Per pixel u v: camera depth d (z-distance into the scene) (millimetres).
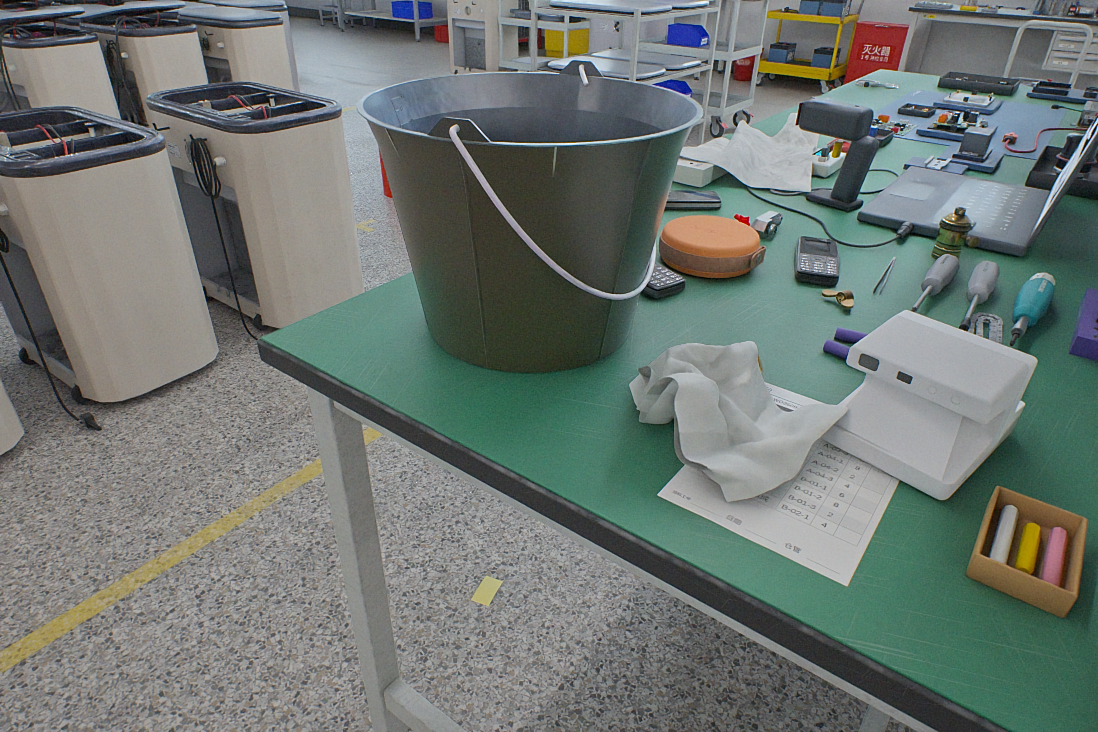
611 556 594
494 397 663
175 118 2159
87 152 1688
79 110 2074
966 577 488
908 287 894
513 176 560
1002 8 5396
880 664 430
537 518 636
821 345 762
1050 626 454
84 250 1750
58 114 2080
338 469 825
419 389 672
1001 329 789
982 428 576
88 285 1789
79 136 2013
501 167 555
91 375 1908
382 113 697
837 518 535
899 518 536
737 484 538
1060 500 557
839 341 770
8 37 3394
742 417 608
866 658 434
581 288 610
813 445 611
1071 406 671
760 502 548
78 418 1936
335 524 894
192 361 2085
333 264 2360
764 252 914
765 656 1349
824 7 5955
